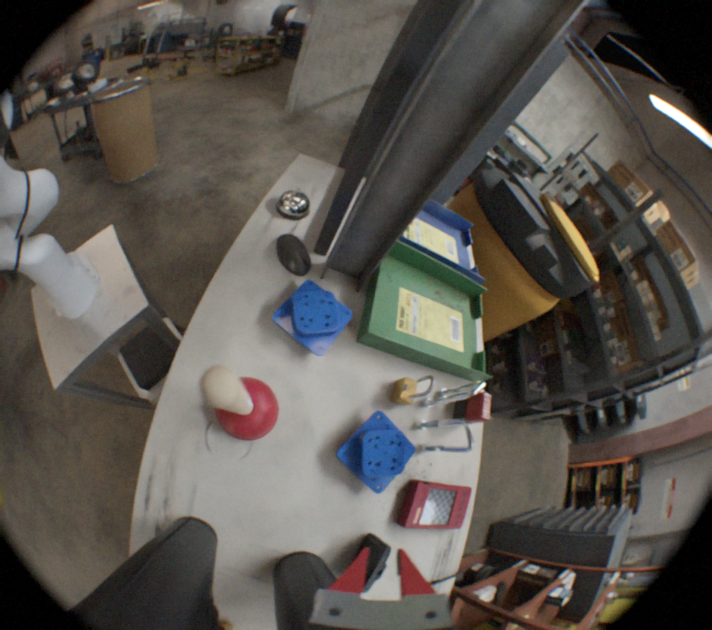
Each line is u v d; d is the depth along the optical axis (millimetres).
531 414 1600
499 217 935
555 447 1888
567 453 1932
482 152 538
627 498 834
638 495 716
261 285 437
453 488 362
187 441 288
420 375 472
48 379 723
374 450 333
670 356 426
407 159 268
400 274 562
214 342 366
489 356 1871
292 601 139
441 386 478
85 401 826
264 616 175
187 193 1638
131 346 892
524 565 738
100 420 834
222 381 106
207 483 271
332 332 397
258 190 1892
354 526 309
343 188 357
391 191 318
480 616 518
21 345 648
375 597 243
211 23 4721
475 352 548
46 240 237
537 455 1749
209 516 247
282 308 402
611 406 1727
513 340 2088
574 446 1904
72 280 344
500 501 1421
